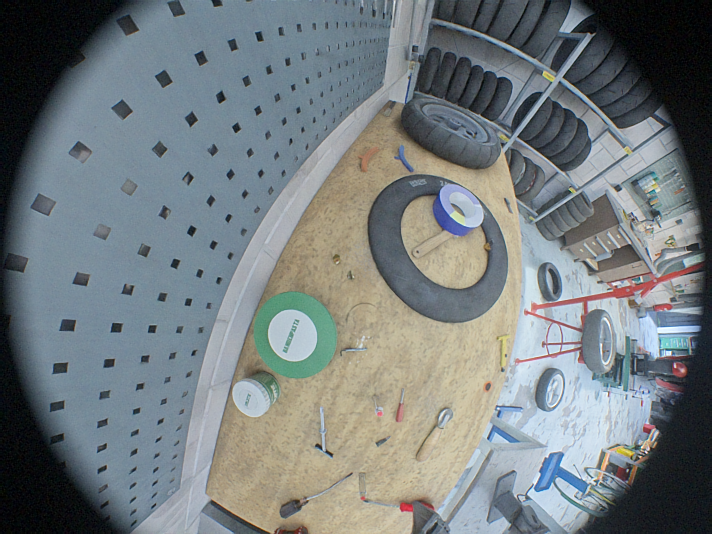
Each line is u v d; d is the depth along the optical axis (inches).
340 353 12.44
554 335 42.51
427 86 33.05
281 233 13.85
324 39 4.87
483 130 17.28
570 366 37.35
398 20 9.87
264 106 5.25
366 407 11.33
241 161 6.00
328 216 15.90
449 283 14.19
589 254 41.85
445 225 14.67
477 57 23.71
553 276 49.43
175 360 5.11
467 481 8.17
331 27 4.48
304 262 14.65
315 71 6.24
